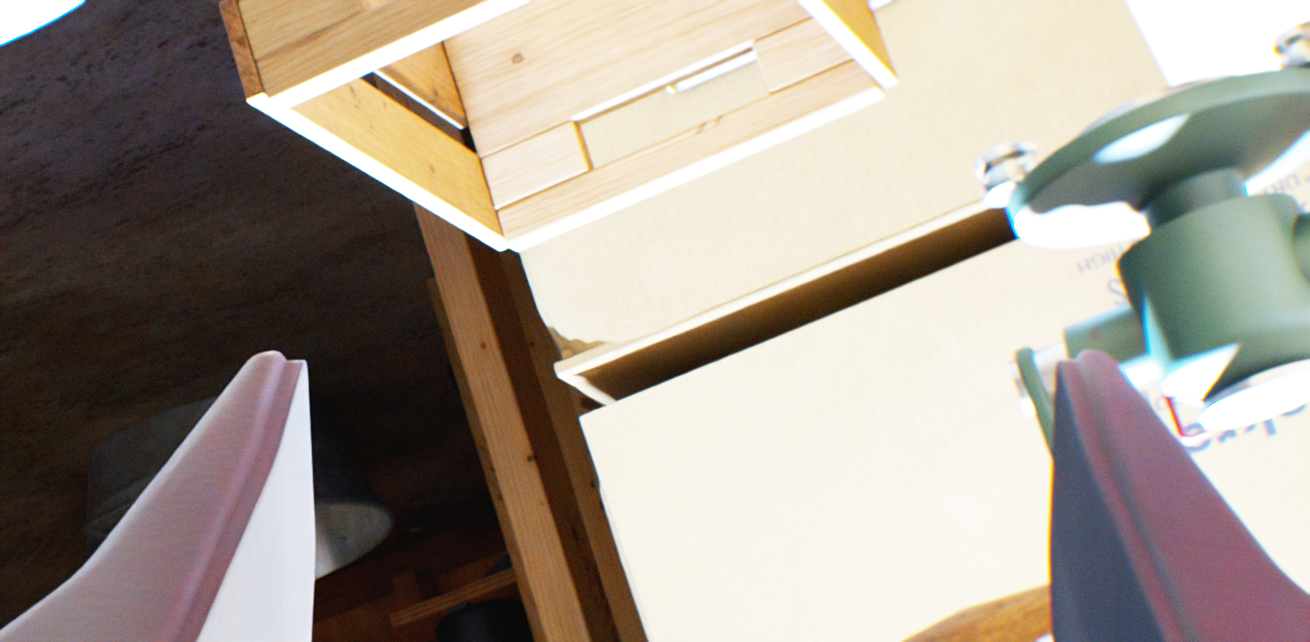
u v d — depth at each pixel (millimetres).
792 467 2005
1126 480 156
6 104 3040
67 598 149
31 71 2988
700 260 2049
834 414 2000
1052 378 1232
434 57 1935
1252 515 1893
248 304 3716
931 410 1977
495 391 2941
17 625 146
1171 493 154
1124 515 153
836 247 2014
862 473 1988
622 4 1917
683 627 2019
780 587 1998
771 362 2020
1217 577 145
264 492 161
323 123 1700
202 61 3070
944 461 1969
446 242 2986
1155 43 1625
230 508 158
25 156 3163
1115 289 1943
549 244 2092
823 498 1995
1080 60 1972
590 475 3671
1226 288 1186
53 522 4281
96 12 2911
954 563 1958
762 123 1868
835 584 1985
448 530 4830
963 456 1965
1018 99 1984
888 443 1984
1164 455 158
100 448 4039
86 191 3284
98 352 3729
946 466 1968
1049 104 1975
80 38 2952
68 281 3499
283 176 3389
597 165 2088
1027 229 1248
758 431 2017
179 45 3023
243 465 162
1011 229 2016
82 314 3602
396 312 3878
